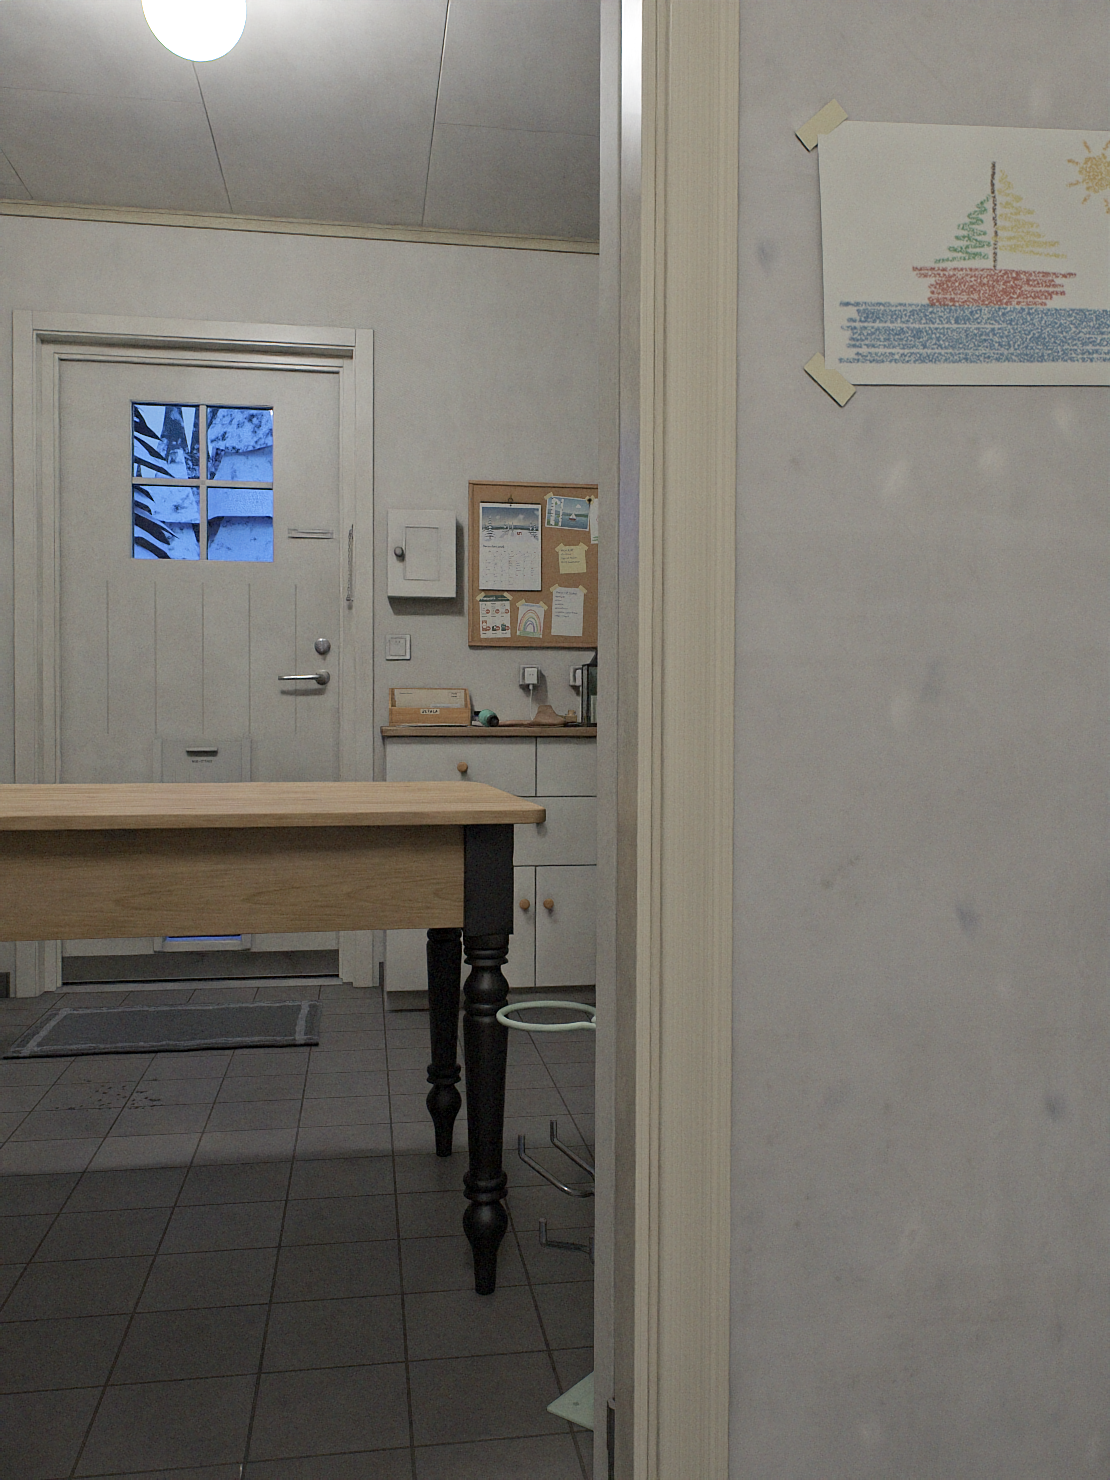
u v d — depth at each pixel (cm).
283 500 406.1
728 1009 96.9
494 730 365.2
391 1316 182.6
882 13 98.4
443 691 395.1
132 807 182.3
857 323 98.3
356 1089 292.5
